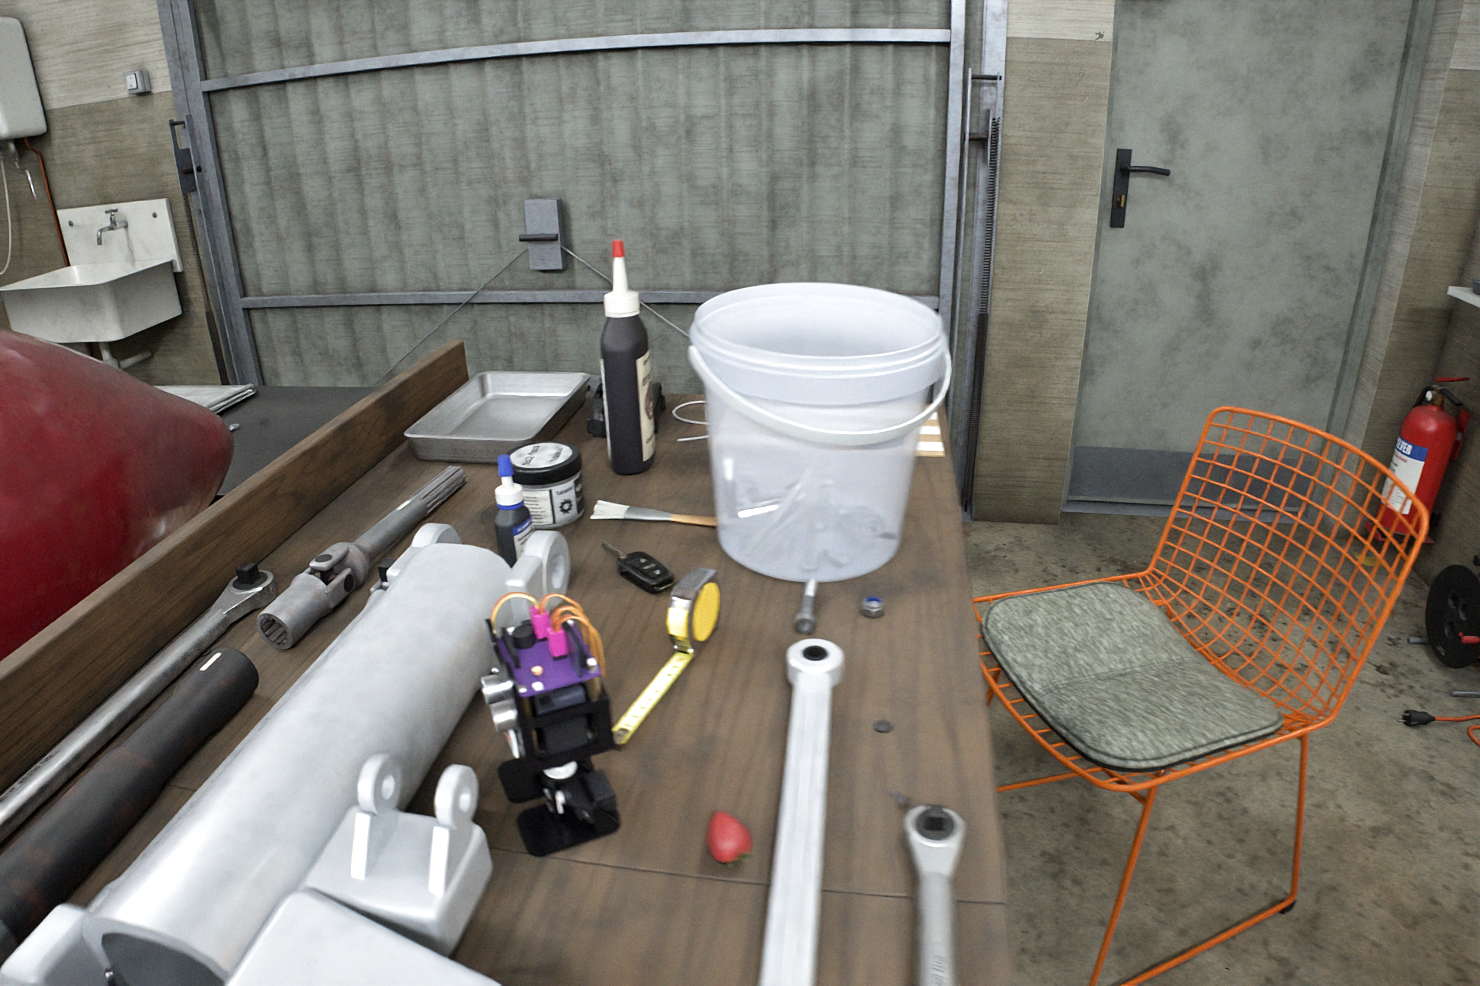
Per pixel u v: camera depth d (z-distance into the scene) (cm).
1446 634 187.2
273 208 260.5
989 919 42.7
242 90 244.9
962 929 42.3
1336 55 206.9
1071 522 265.9
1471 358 207.3
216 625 65.5
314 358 281.7
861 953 41.3
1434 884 136.3
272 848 37.3
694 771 53.5
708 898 44.7
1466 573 181.1
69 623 55.8
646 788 52.2
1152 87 220.3
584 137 237.5
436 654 52.4
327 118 244.5
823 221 237.7
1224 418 256.5
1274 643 205.1
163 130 253.5
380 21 229.6
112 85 248.9
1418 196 205.6
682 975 40.5
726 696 60.0
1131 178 231.9
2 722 50.0
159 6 235.3
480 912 43.8
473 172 246.5
